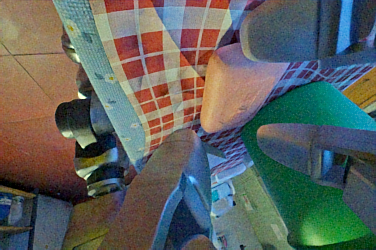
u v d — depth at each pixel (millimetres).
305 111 176
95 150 389
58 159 1517
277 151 82
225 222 2834
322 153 67
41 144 1272
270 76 107
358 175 53
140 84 106
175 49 95
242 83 103
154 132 163
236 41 106
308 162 71
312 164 72
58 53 796
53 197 2186
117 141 428
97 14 67
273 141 82
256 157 223
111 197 335
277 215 2111
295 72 168
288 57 54
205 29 91
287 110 185
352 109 171
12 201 1566
